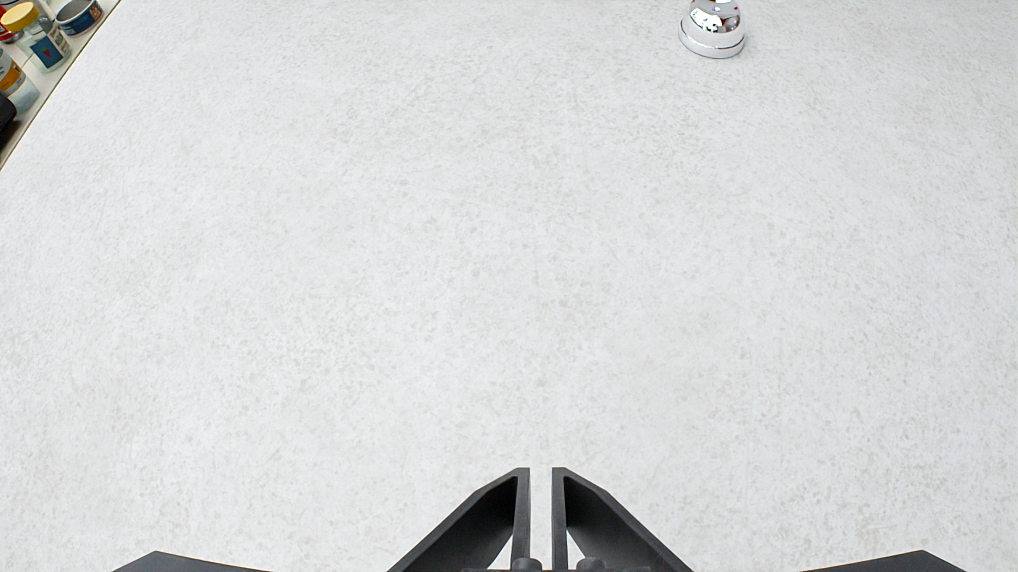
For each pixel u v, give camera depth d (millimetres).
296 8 608
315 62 554
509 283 417
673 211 437
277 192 475
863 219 423
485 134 486
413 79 527
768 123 475
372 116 508
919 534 307
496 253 430
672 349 385
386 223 450
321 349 403
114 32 646
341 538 340
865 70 505
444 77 525
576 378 381
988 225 412
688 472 346
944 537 303
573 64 521
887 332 376
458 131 490
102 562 331
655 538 105
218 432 377
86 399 394
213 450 371
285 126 512
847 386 361
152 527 344
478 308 410
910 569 58
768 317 390
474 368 389
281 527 344
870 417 349
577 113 491
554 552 94
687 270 412
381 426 374
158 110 548
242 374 397
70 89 597
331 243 445
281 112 522
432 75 527
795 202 434
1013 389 343
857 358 370
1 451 374
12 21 727
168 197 485
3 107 715
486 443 364
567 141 476
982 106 479
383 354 398
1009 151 449
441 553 109
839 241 415
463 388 383
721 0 505
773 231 423
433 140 487
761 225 426
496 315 406
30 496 355
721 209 435
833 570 60
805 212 429
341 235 448
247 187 481
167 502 353
